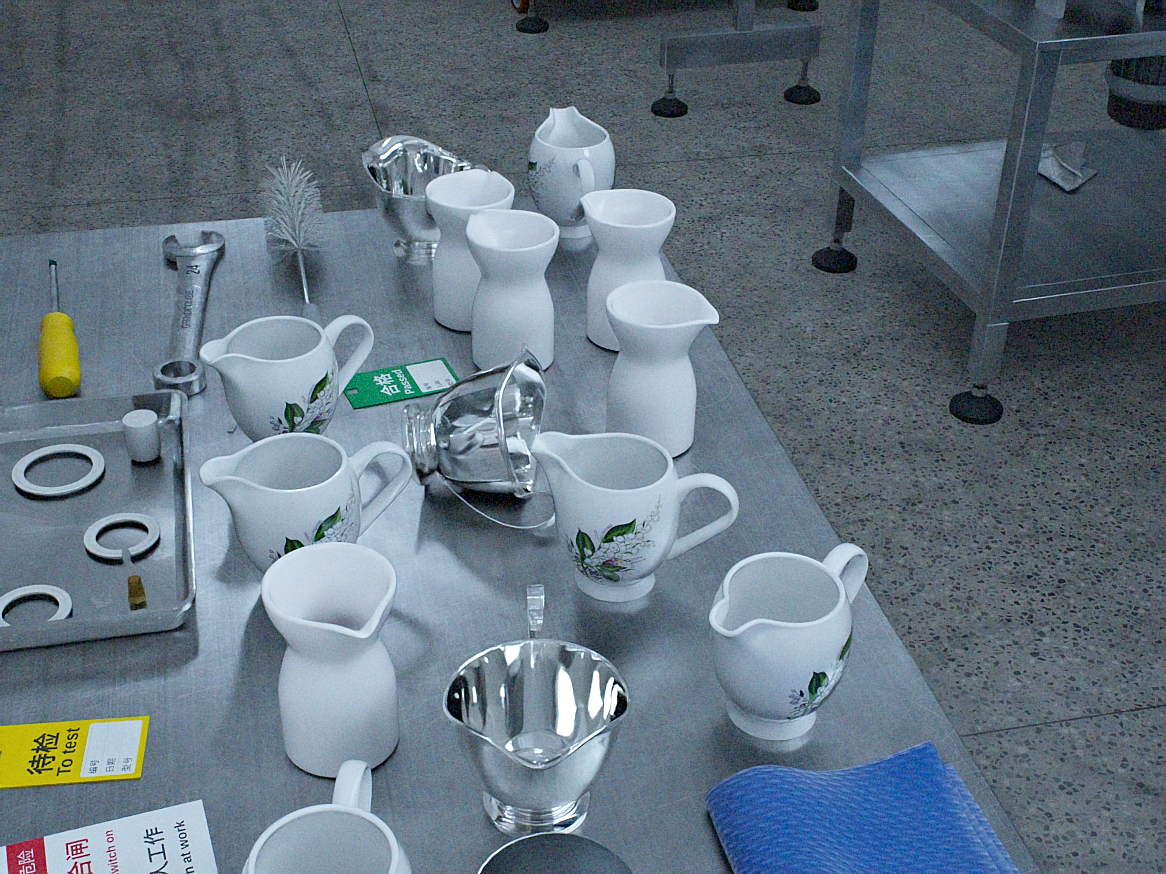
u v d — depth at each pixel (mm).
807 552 1079
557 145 1496
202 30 4286
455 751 913
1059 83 4076
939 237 2791
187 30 4283
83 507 1104
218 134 3683
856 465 2577
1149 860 1883
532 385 1151
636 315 1164
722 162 3606
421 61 4121
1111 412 2730
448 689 843
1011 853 857
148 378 1253
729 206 3407
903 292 3089
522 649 880
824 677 888
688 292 1152
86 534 1071
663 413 1146
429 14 4439
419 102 3879
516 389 1151
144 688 952
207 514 1102
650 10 4508
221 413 1212
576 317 1352
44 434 1178
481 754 811
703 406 1235
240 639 992
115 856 840
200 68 4043
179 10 4421
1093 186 2989
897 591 2302
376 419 1209
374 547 1074
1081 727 2071
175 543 1071
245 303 1361
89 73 3996
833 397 2753
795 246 3250
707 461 1170
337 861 780
